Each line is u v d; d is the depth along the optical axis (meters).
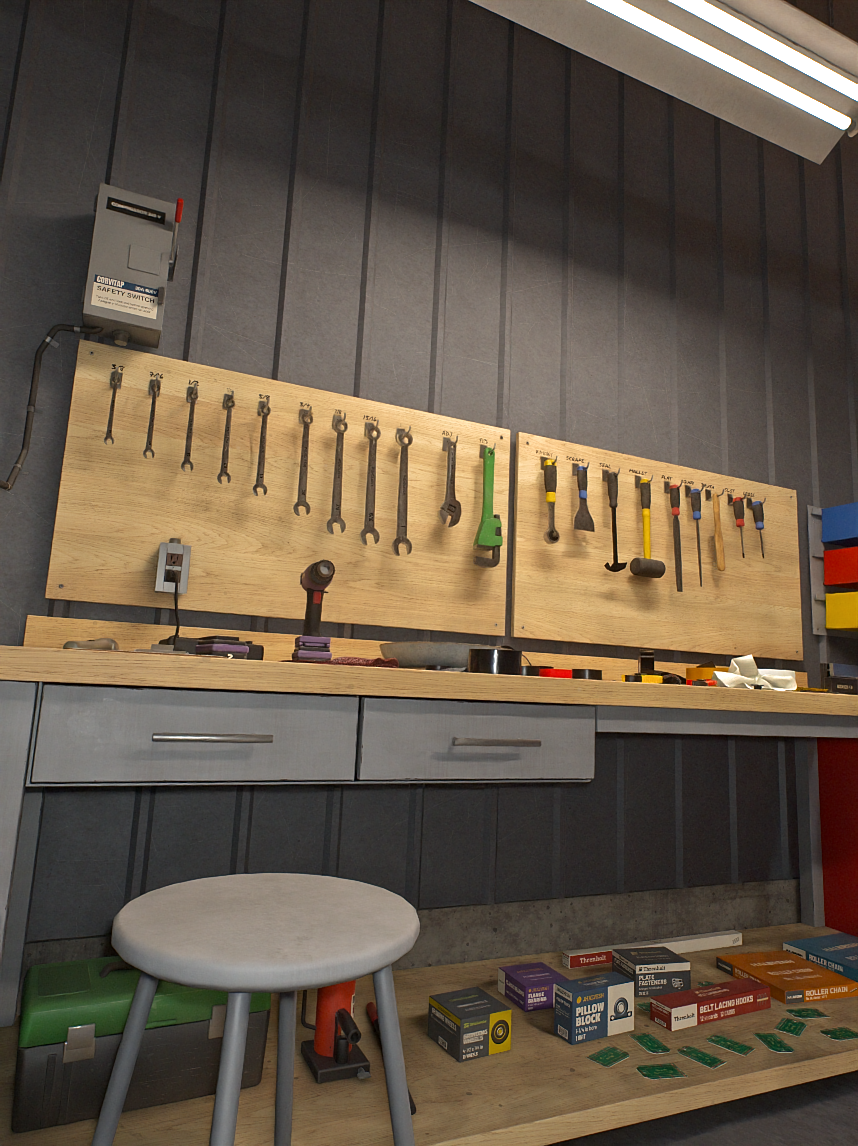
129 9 1.926
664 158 2.685
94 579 1.675
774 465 2.681
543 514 2.206
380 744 1.193
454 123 2.316
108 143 1.861
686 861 2.278
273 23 2.100
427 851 1.954
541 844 2.097
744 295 2.762
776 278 2.851
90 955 1.592
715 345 2.662
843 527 2.634
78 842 1.625
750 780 2.450
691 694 1.422
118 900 1.642
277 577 1.849
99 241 1.695
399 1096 0.771
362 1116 1.205
